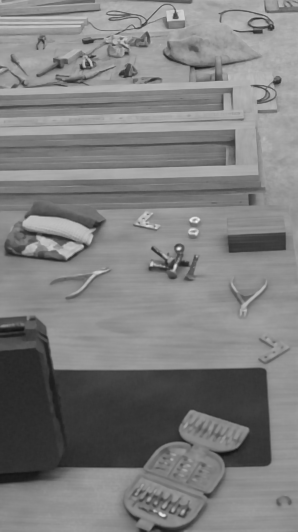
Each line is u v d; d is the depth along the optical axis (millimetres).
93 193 3463
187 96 4324
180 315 1675
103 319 1676
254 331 1613
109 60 5216
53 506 1235
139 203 3465
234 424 1360
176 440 1354
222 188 3421
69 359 1565
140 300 1729
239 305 1693
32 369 1212
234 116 3953
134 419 1405
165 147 3842
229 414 1403
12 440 1252
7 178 3484
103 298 1741
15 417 1238
